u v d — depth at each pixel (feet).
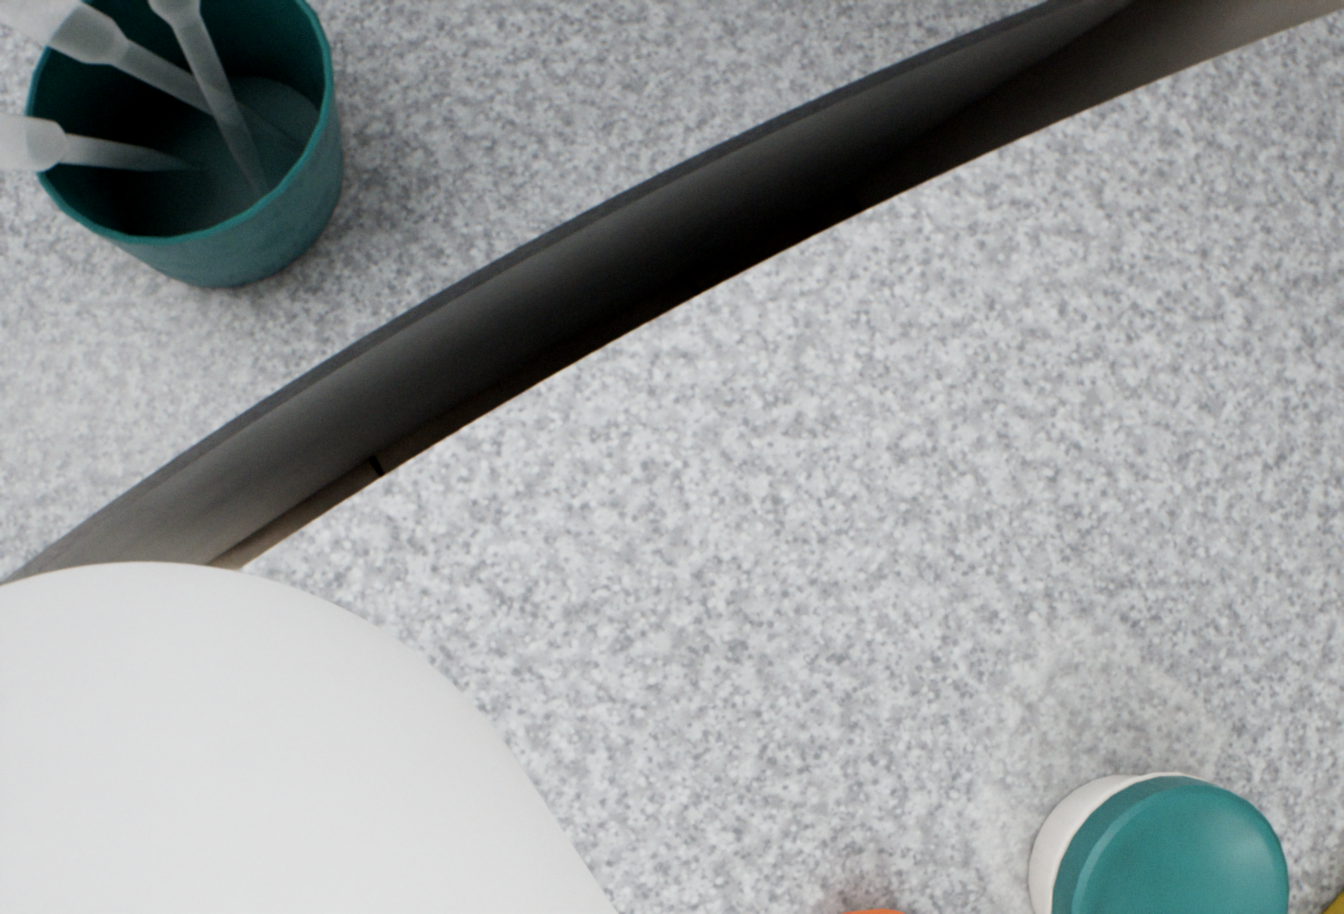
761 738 1.103
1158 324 1.074
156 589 0.273
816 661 1.095
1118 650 1.143
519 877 0.193
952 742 1.135
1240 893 1.083
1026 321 1.053
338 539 0.996
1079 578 1.120
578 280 2.162
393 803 0.189
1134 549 1.122
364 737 0.216
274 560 0.990
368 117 1.247
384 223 1.283
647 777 1.093
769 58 1.308
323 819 0.168
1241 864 1.077
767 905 1.140
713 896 1.129
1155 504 1.115
